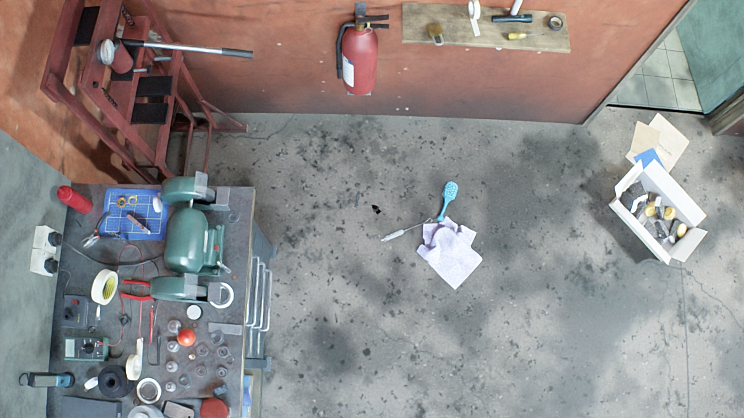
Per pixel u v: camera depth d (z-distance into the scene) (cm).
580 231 274.1
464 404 250.1
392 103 276.3
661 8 186.9
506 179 281.2
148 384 165.1
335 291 264.2
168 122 205.0
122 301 172.2
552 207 277.4
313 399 249.9
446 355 256.4
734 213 278.2
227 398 164.6
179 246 157.8
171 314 171.5
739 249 272.4
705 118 294.3
